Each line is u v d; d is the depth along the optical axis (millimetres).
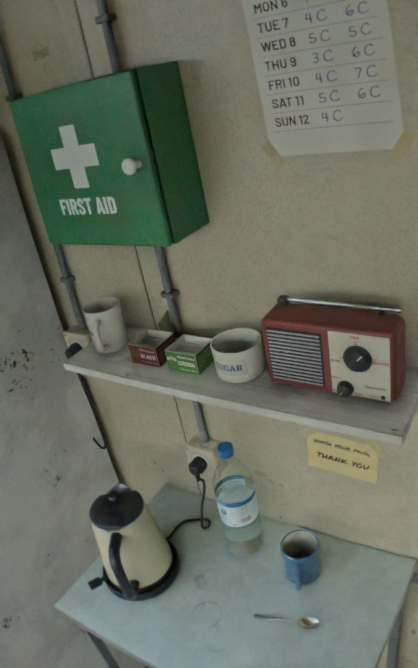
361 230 782
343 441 1002
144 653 971
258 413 834
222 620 1013
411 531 1018
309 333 777
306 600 1018
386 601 972
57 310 1316
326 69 690
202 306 1037
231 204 888
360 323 743
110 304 1103
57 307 1310
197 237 962
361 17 628
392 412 750
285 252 875
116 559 976
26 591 1241
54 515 1307
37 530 1262
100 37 860
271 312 826
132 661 1640
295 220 836
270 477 1175
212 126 834
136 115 753
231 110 802
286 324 797
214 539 1216
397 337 716
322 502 1122
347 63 670
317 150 757
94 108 788
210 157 865
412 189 708
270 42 712
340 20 645
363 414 761
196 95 821
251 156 823
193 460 1195
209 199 907
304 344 792
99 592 1127
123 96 749
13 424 1180
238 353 866
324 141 744
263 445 1135
